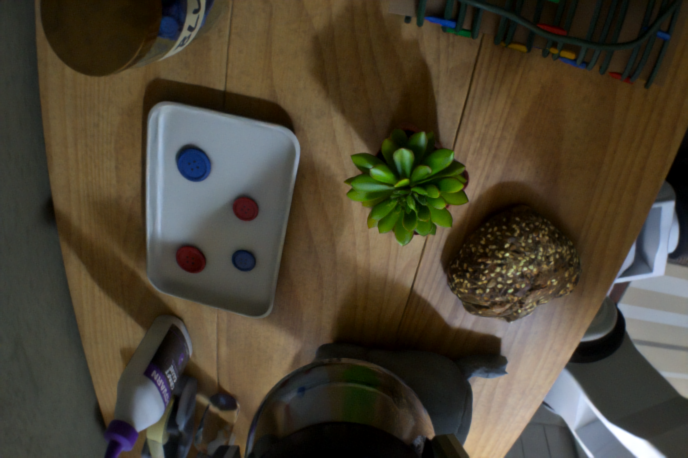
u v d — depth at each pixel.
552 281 0.377
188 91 0.365
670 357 1.408
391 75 0.342
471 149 0.363
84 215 0.440
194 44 0.345
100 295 0.493
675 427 0.436
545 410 1.180
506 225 0.368
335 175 0.388
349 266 0.432
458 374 0.434
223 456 0.151
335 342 0.462
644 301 1.304
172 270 0.455
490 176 0.373
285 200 0.394
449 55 0.329
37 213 0.428
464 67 0.332
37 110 0.394
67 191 0.428
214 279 0.454
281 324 0.478
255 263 0.435
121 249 0.455
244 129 0.372
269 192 0.399
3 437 0.400
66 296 0.509
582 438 0.581
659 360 1.419
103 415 0.621
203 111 0.355
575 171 0.361
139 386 0.406
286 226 0.401
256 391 0.539
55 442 0.509
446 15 0.291
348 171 0.385
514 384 0.488
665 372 1.445
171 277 0.460
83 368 0.571
